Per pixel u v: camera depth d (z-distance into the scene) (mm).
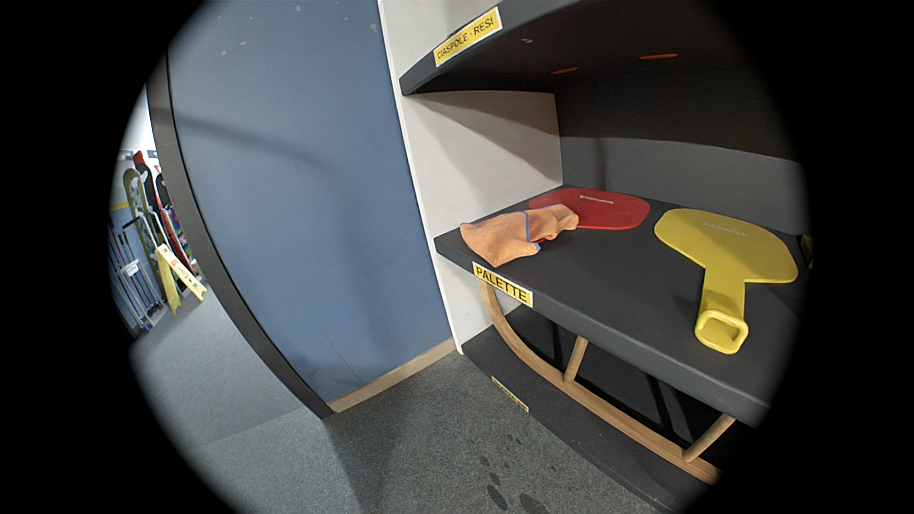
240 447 388
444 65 284
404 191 533
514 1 159
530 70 481
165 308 1238
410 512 304
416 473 392
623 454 303
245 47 246
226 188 312
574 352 443
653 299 242
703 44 182
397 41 376
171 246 1498
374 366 604
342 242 481
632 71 432
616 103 516
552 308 300
